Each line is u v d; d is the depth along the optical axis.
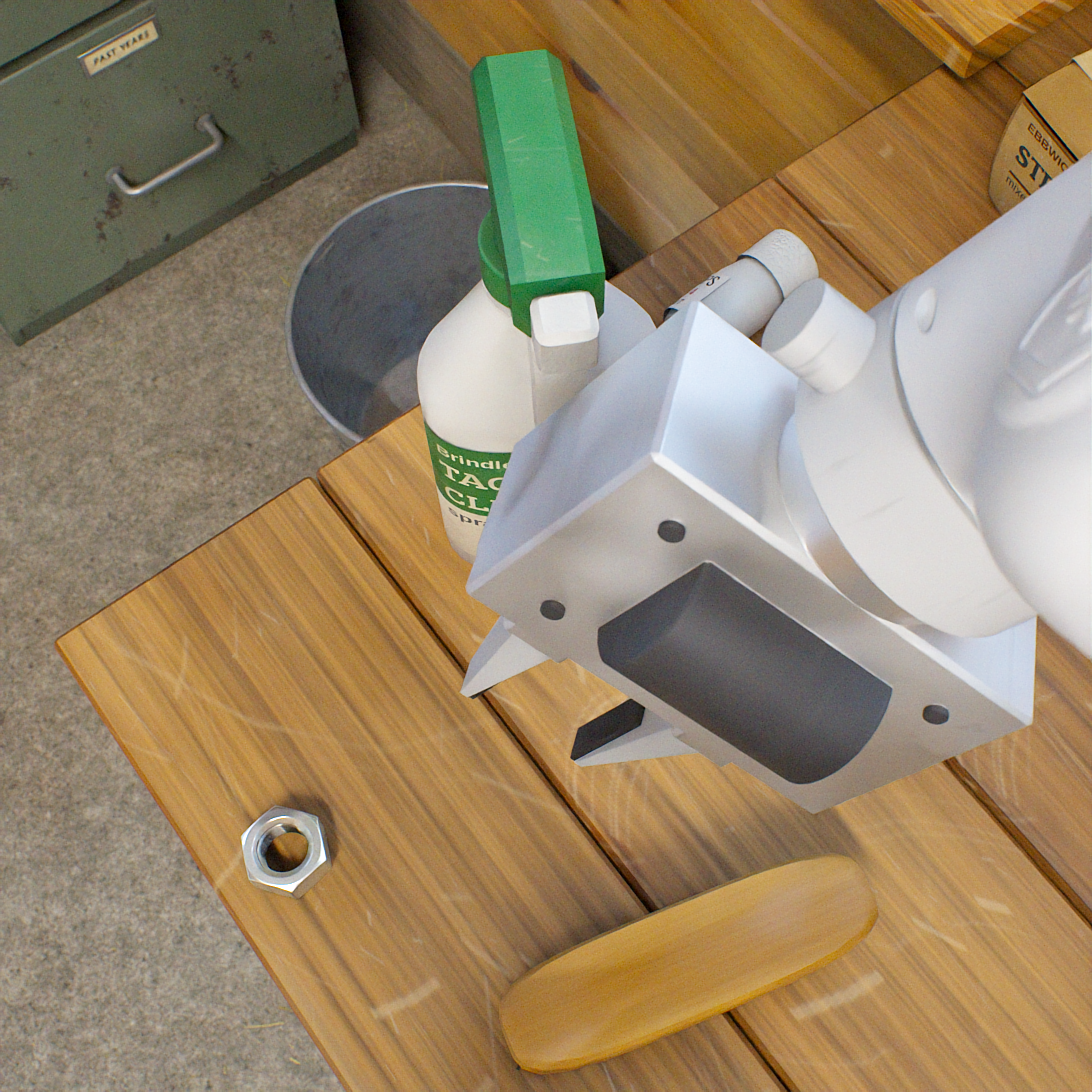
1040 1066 0.530
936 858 0.560
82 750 1.519
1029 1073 0.529
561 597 0.360
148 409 1.675
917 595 0.312
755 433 0.339
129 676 0.595
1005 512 0.206
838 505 0.311
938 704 0.357
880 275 0.664
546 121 0.397
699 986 0.509
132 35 1.438
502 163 0.392
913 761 0.377
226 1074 1.391
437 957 0.549
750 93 1.170
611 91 1.368
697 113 1.259
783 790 0.400
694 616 0.335
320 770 0.578
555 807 0.571
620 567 0.346
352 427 1.620
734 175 1.267
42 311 1.656
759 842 0.564
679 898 0.556
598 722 0.448
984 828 0.564
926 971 0.544
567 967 0.513
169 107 1.542
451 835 0.567
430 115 1.807
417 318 1.637
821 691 0.347
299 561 0.614
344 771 0.578
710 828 0.566
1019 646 0.365
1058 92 0.612
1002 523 0.207
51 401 1.682
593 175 1.510
